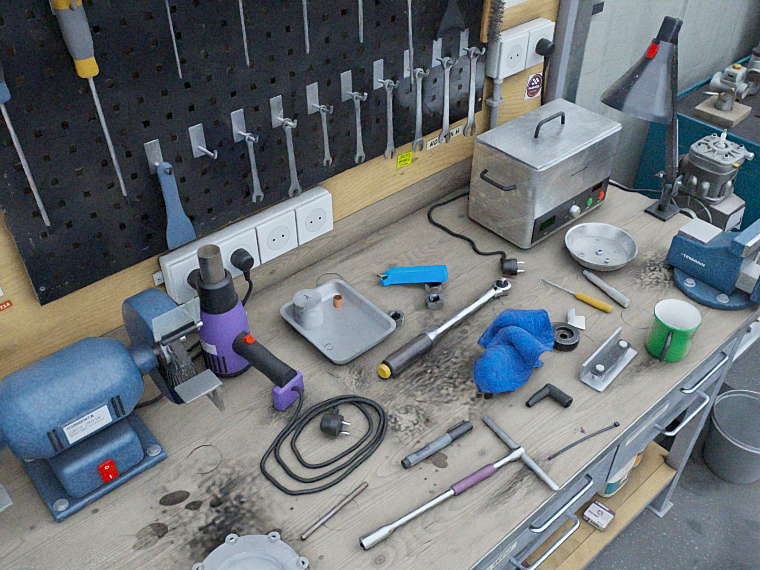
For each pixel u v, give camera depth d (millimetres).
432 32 1384
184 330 1033
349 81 1303
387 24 1298
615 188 1741
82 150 1033
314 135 1314
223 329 1198
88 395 1001
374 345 1326
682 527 2026
